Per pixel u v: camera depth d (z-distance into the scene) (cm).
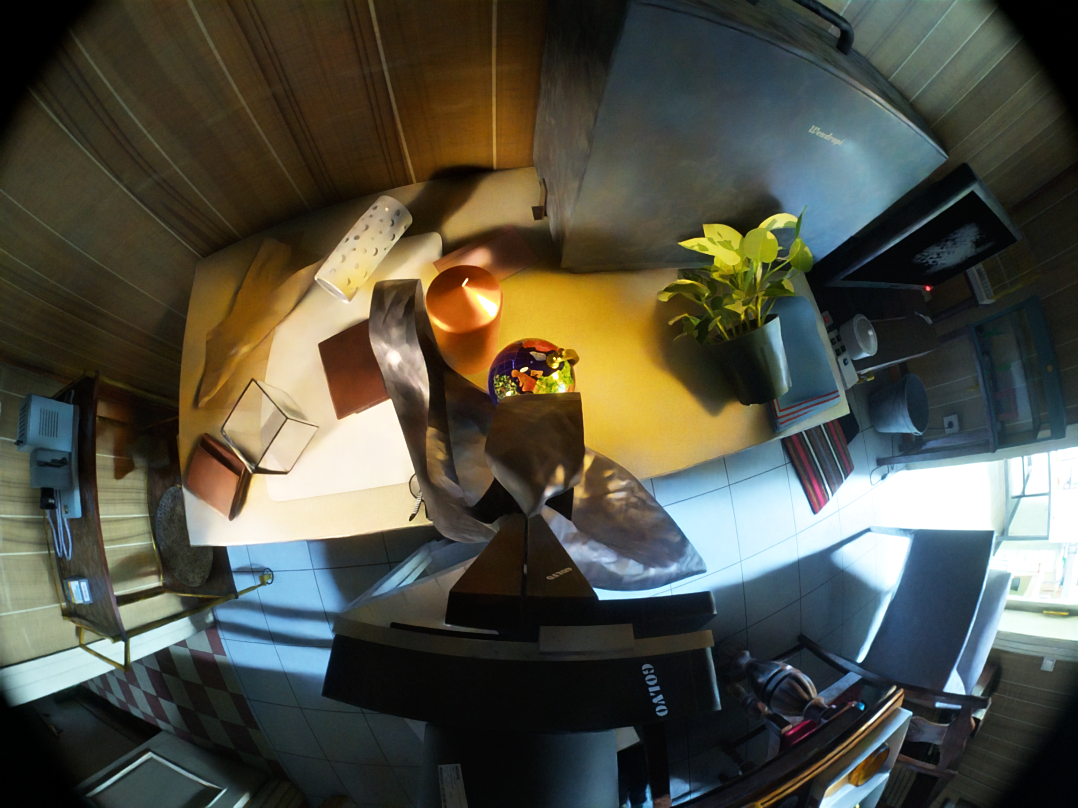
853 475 125.4
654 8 11.2
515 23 24.5
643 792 88.2
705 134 22.0
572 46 20.3
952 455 81.9
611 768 6.0
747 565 114.2
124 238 27.0
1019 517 121.6
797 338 47.5
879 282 62.3
